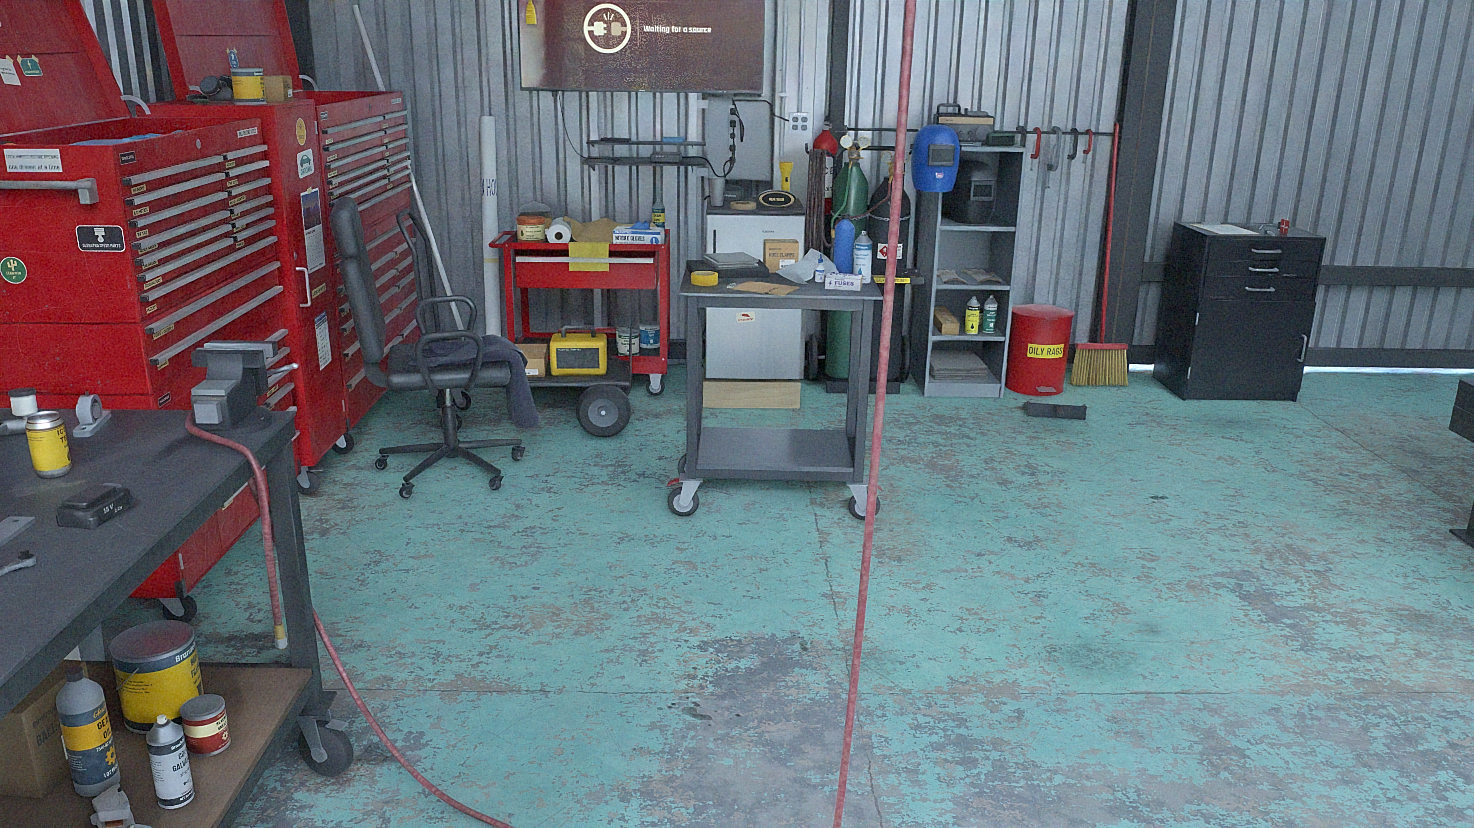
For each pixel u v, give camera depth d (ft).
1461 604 12.326
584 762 9.436
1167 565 13.176
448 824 8.657
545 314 20.632
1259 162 19.862
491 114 19.388
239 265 12.360
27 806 7.156
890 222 6.039
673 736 9.812
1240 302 18.671
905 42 5.729
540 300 20.550
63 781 7.408
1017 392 19.575
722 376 18.235
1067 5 18.944
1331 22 19.088
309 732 9.015
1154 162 19.566
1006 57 19.261
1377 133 19.765
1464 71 19.382
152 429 7.967
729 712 10.176
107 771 7.277
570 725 9.941
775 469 14.034
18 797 7.238
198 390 7.667
